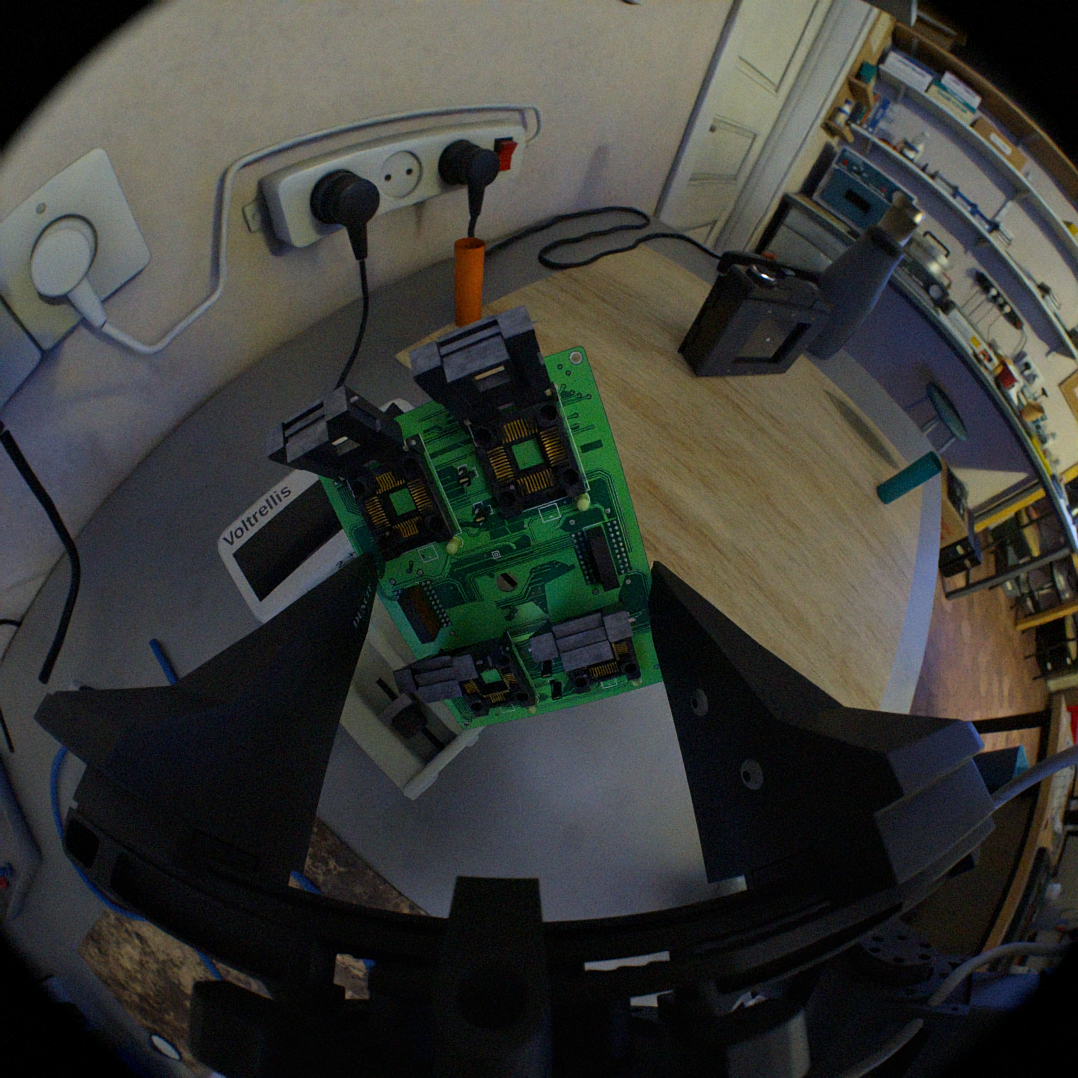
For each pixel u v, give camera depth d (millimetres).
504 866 153
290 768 60
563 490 92
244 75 66
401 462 86
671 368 289
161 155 72
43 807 81
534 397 76
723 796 63
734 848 57
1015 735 1177
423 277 298
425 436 88
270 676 56
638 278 340
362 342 258
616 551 98
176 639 163
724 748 65
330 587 80
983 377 737
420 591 103
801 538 248
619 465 90
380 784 160
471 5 93
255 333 231
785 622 222
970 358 744
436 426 87
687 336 281
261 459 212
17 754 85
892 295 1184
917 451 342
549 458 88
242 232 159
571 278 320
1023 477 1050
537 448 89
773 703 55
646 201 477
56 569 150
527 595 104
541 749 179
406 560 100
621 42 174
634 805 173
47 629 134
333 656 78
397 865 145
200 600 174
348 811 152
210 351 206
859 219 854
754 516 247
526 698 114
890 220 189
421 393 246
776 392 306
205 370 213
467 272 223
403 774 139
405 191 204
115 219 69
